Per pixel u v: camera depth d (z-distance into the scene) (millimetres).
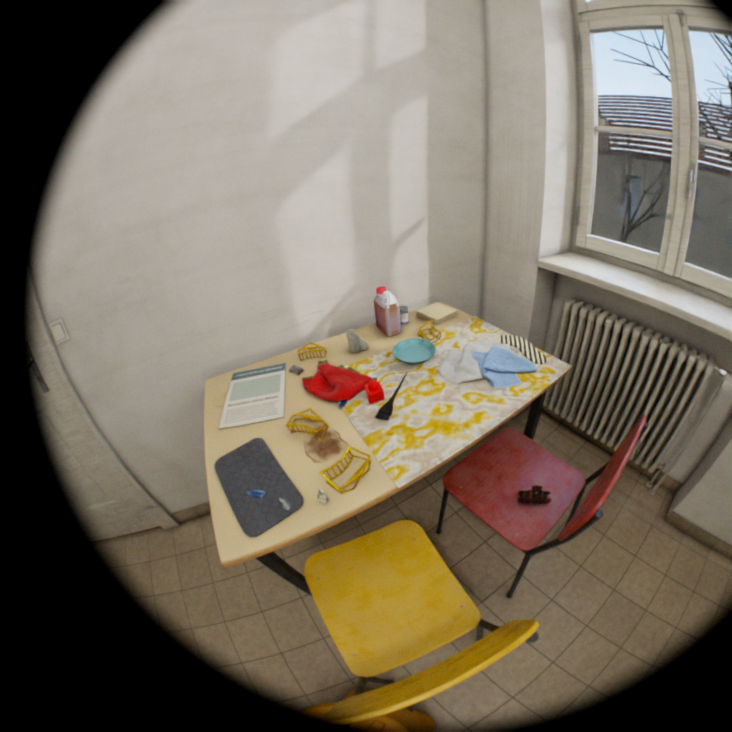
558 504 740
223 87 554
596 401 1294
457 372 896
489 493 805
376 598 498
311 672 418
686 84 624
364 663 326
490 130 1237
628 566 763
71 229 355
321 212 947
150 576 490
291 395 787
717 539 638
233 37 480
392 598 502
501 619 677
